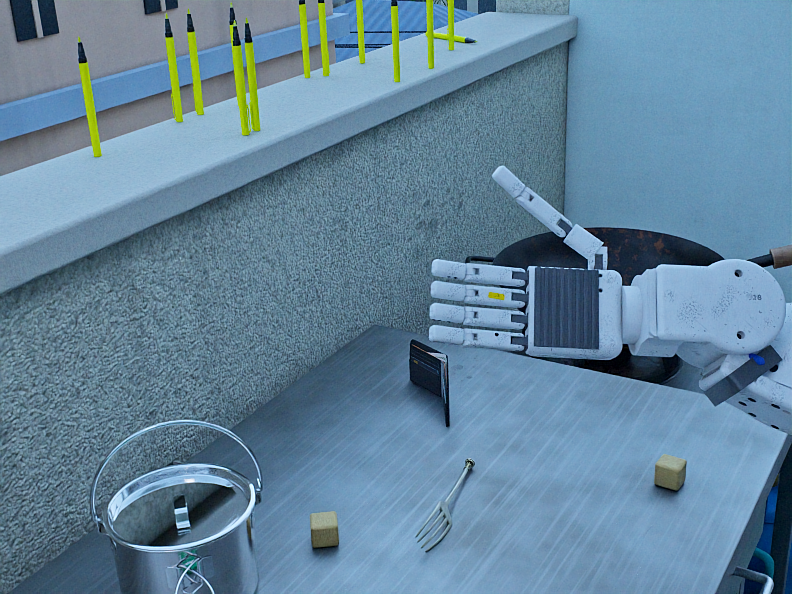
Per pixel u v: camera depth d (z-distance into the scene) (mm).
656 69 1921
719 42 1847
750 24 1810
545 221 957
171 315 1134
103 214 995
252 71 1217
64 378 1014
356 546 990
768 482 1076
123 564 878
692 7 1849
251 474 1111
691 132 1930
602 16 1935
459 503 1048
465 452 1135
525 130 1883
